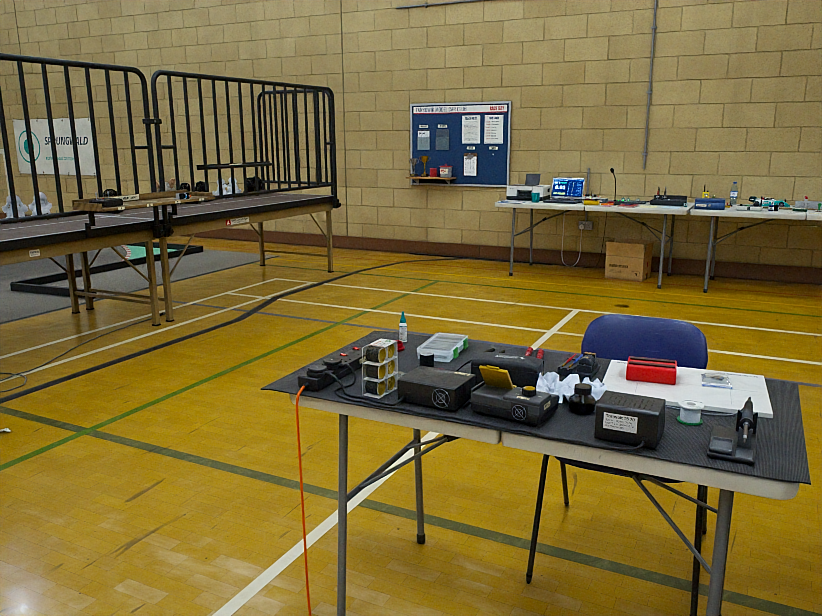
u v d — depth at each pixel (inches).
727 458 56.68
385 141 333.68
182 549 96.88
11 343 194.42
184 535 100.29
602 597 86.38
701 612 83.58
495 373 65.85
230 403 149.86
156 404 149.50
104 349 188.35
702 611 83.76
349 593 87.38
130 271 296.88
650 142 281.33
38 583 89.65
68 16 407.21
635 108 281.09
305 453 126.04
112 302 242.13
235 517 104.96
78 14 403.40
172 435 133.93
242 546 97.52
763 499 109.37
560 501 109.08
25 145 446.63
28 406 148.75
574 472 118.43
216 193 272.26
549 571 91.59
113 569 92.48
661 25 270.50
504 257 318.64
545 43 291.21
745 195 270.20
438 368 72.29
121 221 202.04
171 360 178.92
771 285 264.04
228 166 221.07
